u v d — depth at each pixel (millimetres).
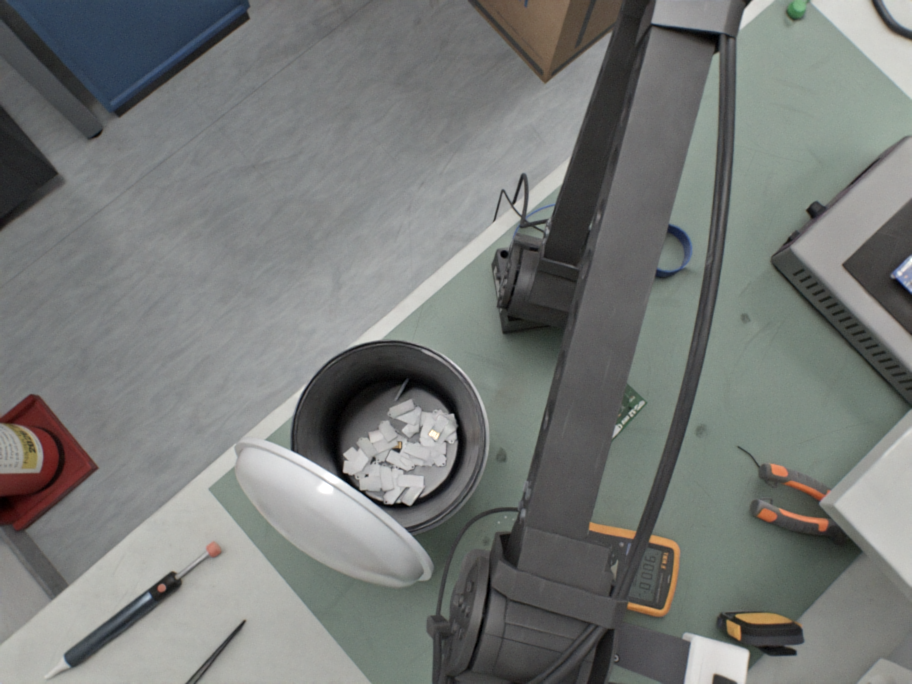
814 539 821
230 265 1769
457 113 1857
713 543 816
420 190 1819
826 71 918
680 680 411
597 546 341
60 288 1743
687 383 324
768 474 800
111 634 761
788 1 933
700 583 808
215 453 1694
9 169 1592
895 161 834
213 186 1800
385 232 1798
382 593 793
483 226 1810
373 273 1779
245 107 1838
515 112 1864
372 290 1772
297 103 1845
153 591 768
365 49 1876
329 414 681
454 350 841
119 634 778
